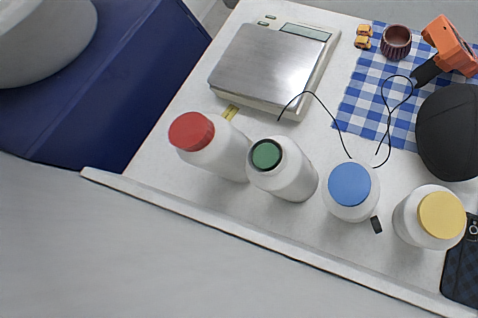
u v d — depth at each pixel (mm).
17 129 482
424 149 484
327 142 587
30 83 517
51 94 510
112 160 600
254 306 202
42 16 461
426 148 477
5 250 156
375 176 384
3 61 454
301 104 568
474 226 489
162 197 468
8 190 268
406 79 645
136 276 183
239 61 586
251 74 572
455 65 527
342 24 719
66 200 307
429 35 533
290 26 666
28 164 438
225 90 583
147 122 657
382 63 665
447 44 489
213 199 544
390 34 674
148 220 351
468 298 452
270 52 594
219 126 414
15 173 347
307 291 289
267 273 303
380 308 327
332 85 644
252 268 302
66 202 299
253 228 467
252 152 382
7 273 136
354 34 705
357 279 413
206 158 399
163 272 205
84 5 545
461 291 455
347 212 362
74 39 524
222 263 280
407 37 661
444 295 454
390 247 502
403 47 621
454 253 476
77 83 518
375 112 612
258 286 250
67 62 531
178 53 685
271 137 410
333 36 655
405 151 575
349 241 507
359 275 415
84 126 526
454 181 494
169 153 585
